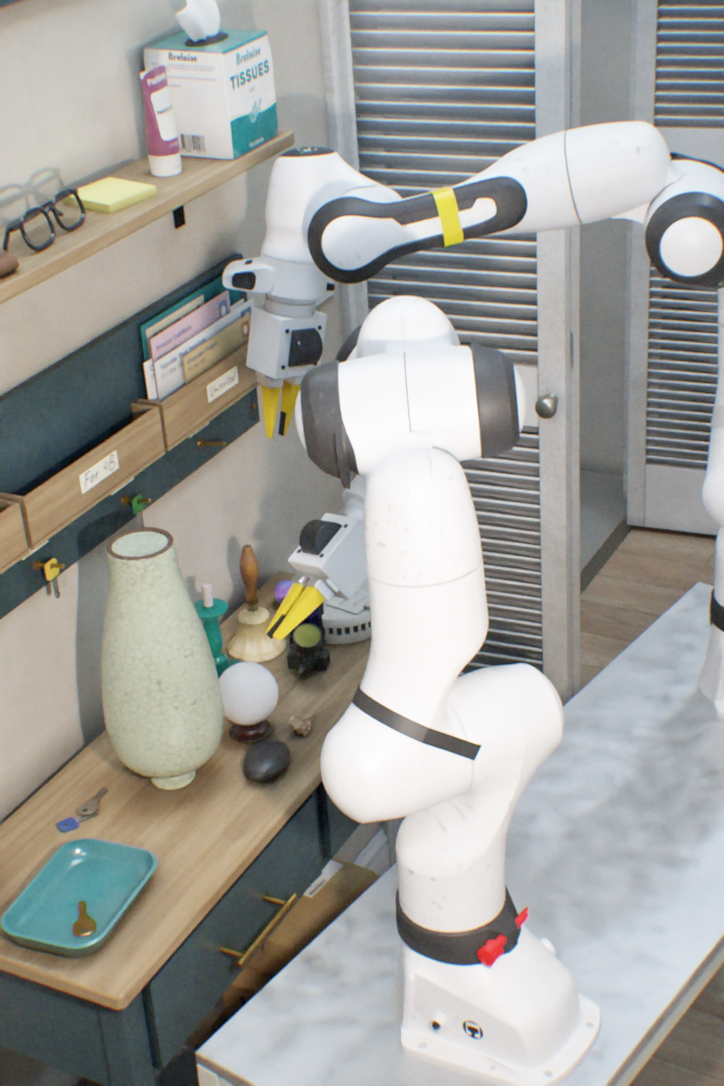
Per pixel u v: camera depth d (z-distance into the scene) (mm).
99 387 2078
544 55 2407
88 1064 1885
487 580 2864
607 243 4231
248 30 2258
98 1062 1874
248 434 2434
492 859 1692
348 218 1984
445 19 2447
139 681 1958
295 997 1848
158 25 2082
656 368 4130
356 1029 1801
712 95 3682
